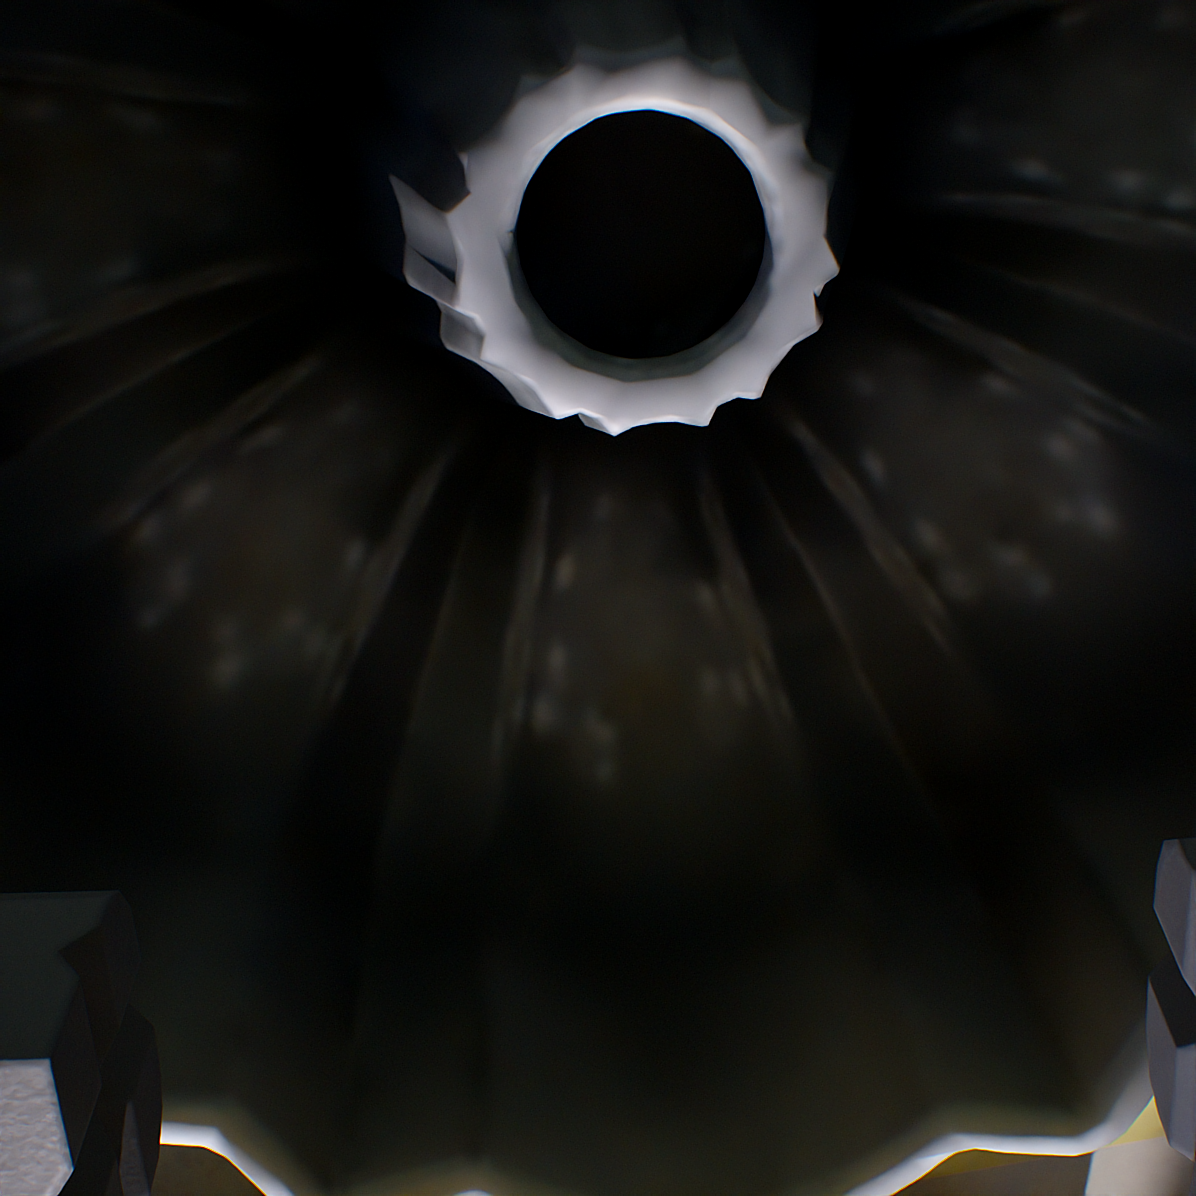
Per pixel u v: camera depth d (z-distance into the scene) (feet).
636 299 0.814
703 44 0.751
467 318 0.777
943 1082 0.898
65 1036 0.324
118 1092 0.361
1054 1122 0.886
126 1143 0.364
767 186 0.750
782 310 0.763
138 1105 0.367
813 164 0.747
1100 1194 1.294
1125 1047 0.883
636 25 0.754
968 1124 0.882
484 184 0.742
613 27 0.754
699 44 0.748
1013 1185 1.287
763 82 0.748
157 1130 0.381
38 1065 0.316
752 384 0.771
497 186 0.742
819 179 0.749
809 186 0.749
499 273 0.752
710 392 0.771
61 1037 0.322
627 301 0.814
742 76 0.735
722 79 0.735
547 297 0.812
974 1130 0.882
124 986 0.362
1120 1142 1.280
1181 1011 0.364
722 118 0.739
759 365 0.769
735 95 0.737
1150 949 0.901
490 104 0.751
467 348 0.788
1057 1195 1.292
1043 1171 1.285
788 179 0.748
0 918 0.351
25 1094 0.318
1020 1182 1.287
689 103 0.737
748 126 0.741
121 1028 0.373
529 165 0.742
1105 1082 0.886
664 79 0.734
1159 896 0.368
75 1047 0.329
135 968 0.371
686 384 0.770
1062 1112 0.890
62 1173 0.324
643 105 0.739
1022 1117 0.886
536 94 0.733
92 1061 0.339
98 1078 0.342
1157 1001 0.373
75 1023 0.330
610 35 0.745
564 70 0.731
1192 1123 0.362
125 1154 0.364
